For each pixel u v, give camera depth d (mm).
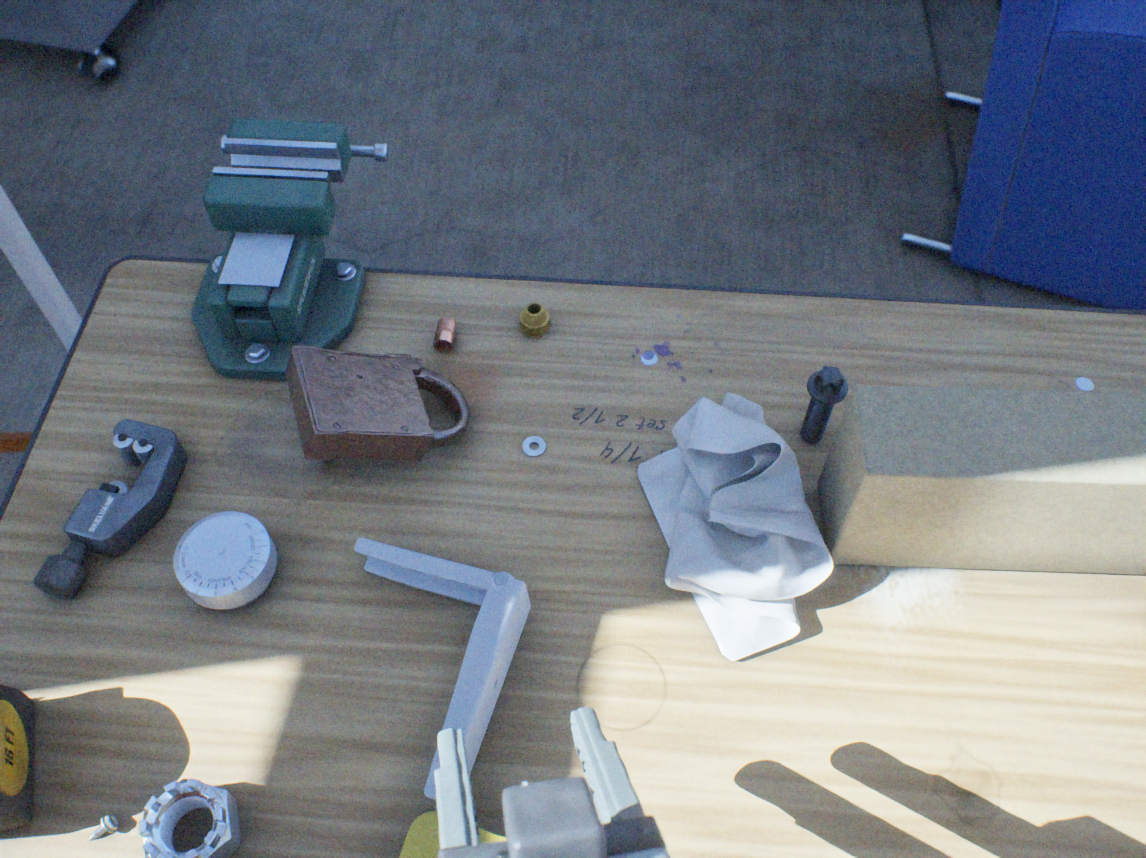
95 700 636
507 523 701
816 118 2039
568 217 1894
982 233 1721
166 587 677
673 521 693
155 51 2177
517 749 617
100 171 1975
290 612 667
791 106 2059
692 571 642
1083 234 1643
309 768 612
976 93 2076
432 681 640
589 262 1832
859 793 601
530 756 614
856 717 625
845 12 2228
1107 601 666
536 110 2060
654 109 2058
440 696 635
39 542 697
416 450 695
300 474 724
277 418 751
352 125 2041
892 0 2250
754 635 646
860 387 619
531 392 762
